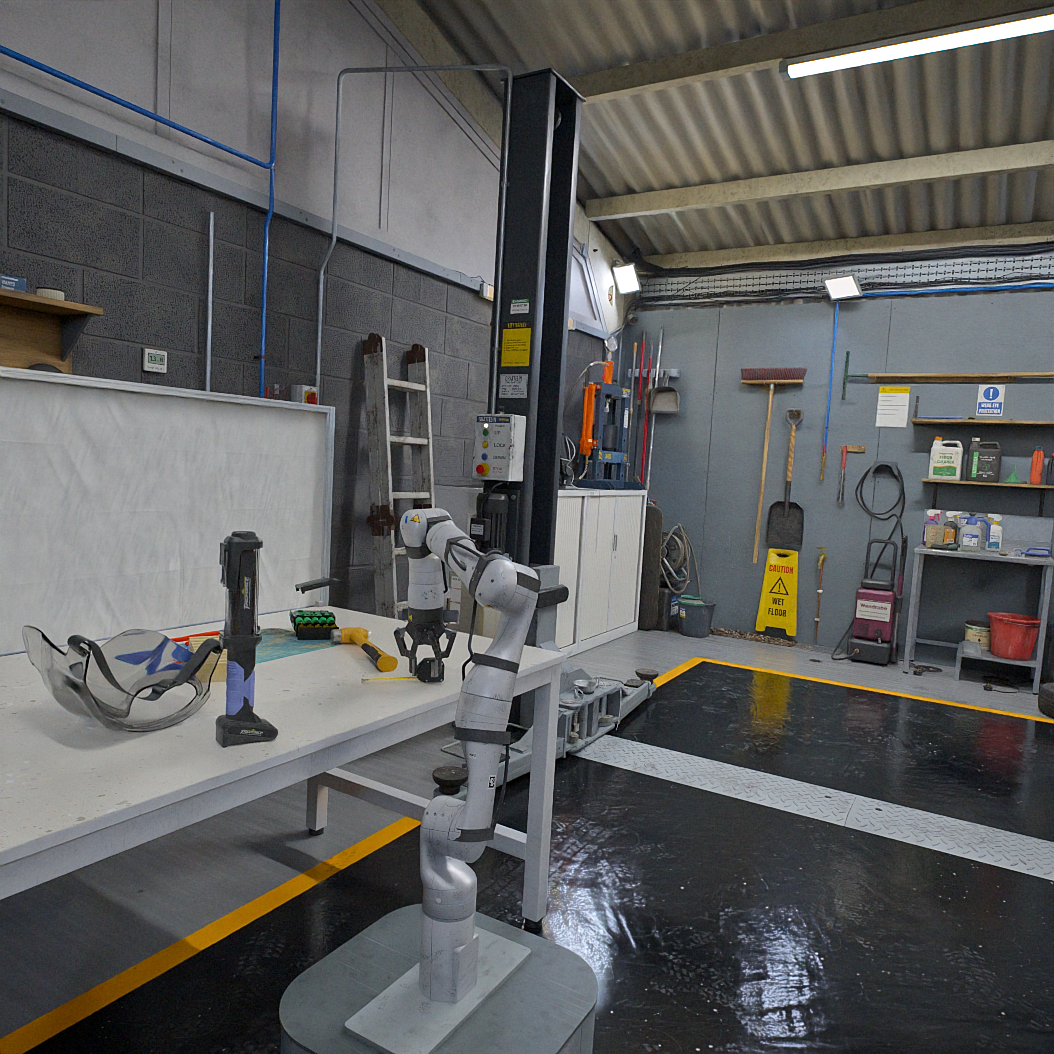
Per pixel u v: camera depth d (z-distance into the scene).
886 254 5.492
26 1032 1.620
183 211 3.002
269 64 3.280
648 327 6.426
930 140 4.567
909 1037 1.755
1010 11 3.412
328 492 2.475
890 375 5.479
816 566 5.853
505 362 3.460
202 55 3.014
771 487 5.991
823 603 5.840
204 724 1.385
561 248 3.623
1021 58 3.880
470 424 4.753
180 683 1.383
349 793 2.430
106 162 2.734
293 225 3.461
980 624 5.194
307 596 2.478
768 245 5.921
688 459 6.309
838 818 2.859
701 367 6.220
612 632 5.638
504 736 1.357
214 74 3.066
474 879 1.354
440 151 4.281
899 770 3.401
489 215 4.728
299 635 2.030
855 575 5.718
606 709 3.674
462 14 4.214
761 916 2.209
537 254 3.355
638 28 4.116
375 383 3.875
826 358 5.747
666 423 6.388
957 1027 1.796
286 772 1.299
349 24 3.635
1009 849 2.664
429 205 4.245
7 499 1.719
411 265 4.107
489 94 4.787
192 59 2.980
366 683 1.690
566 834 2.637
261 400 2.229
